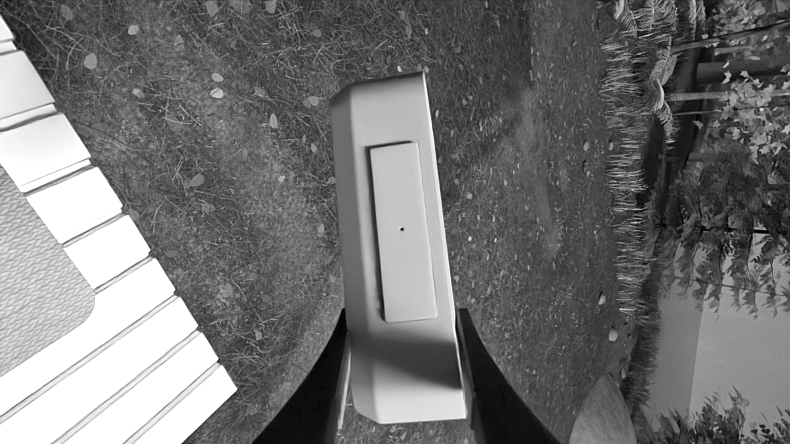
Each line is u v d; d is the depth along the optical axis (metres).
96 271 0.425
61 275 0.401
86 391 0.428
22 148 0.377
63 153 0.399
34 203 0.386
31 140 0.381
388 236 0.159
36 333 0.391
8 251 0.372
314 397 0.130
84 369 0.425
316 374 0.138
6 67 0.366
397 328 0.154
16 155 0.374
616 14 3.713
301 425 0.120
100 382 0.436
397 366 0.152
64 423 0.416
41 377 0.400
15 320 0.379
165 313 0.479
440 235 0.158
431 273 0.154
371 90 0.173
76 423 0.434
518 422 0.120
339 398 0.132
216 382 0.532
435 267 0.156
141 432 0.475
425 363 0.150
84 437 0.430
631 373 6.148
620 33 4.693
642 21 5.240
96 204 0.421
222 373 0.537
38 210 0.388
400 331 0.154
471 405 0.131
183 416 0.504
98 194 0.422
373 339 0.154
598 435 4.470
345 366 0.145
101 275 0.429
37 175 0.386
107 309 0.435
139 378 0.469
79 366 0.423
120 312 0.444
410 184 0.161
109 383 0.442
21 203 0.376
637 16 5.138
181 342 0.505
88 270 0.420
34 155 0.383
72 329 0.411
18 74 0.372
